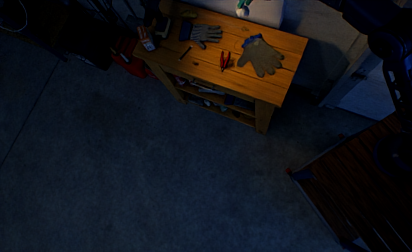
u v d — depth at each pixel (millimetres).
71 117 2500
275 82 1315
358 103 1874
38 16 2546
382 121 1254
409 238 1127
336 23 1296
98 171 2333
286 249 1949
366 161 1222
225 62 1370
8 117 2619
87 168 2356
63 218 2289
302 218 1977
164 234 2118
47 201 2350
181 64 1423
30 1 2606
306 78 1958
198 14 1475
